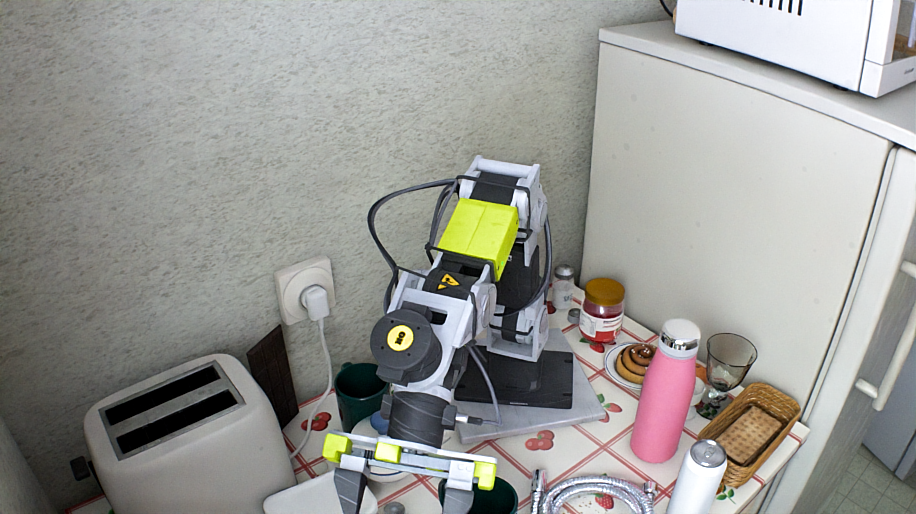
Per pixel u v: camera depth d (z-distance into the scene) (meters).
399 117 0.949
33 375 0.727
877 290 0.820
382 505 0.863
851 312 0.868
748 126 0.911
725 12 0.912
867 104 0.790
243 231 0.863
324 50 0.825
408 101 0.946
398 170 0.989
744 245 0.990
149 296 0.806
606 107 1.119
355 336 1.075
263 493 0.797
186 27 0.692
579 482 0.883
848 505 1.660
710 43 0.993
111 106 0.673
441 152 1.028
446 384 0.650
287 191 0.882
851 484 1.726
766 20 0.863
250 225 0.866
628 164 1.126
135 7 0.640
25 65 0.581
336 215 0.952
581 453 0.944
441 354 0.621
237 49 0.747
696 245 1.068
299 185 0.890
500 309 0.957
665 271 1.142
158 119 0.719
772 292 0.974
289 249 0.924
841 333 0.900
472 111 1.031
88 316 0.755
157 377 0.794
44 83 0.606
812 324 0.929
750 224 0.968
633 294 1.224
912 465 1.654
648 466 0.918
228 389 0.783
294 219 0.908
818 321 0.919
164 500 0.698
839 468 1.345
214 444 0.720
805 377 0.967
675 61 0.970
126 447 0.713
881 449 1.768
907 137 0.712
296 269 0.928
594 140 1.169
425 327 0.590
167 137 0.737
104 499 0.831
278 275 0.916
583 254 1.296
